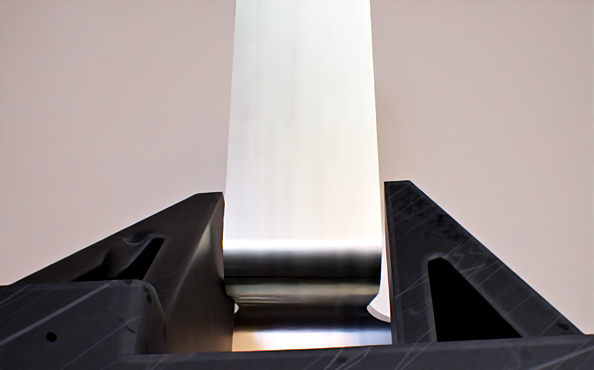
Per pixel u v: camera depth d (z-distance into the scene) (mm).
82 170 383
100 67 409
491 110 391
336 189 117
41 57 413
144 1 427
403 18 417
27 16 426
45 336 77
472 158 379
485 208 368
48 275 99
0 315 79
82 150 388
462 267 109
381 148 383
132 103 399
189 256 101
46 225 370
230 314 126
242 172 118
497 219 365
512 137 384
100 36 418
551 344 70
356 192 117
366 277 117
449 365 70
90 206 374
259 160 118
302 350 73
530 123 387
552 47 407
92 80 406
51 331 77
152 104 398
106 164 384
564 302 347
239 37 123
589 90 394
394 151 382
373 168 118
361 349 72
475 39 410
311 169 118
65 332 77
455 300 114
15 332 77
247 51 122
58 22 423
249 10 124
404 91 397
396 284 108
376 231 116
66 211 373
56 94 403
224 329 120
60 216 372
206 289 108
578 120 387
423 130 387
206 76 405
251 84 121
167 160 384
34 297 80
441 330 124
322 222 116
